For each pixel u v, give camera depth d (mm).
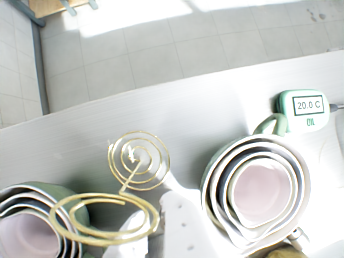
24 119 792
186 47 1064
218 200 158
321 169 198
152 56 1056
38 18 965
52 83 1032
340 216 198
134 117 191
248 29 1081
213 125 194
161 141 190
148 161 191
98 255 187
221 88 195
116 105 191
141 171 191
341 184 199
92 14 1048
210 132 194
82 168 188
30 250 135
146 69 1054
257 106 196
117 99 191
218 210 141
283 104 181
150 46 1057
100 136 190
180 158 192
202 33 1070
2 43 720
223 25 1076
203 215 57
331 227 197
